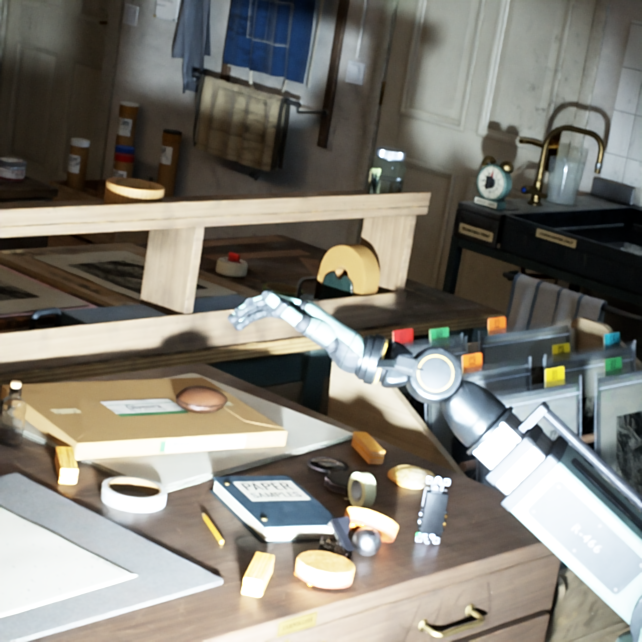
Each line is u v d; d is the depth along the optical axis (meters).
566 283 6.292
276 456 2.880
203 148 7.233
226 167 7.419
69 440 2.729
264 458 2.856
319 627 2.364
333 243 7.040
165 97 7.641
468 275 6.597
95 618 2.182
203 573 2.366
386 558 2.537
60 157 8.411
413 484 2.845
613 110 6.102
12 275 3.703
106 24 8.015
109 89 7.862
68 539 2.407
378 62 6.788
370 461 2.930
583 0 6.152
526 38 6.334
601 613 3.254
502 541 2.678
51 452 2.750
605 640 3.903
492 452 2.236
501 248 5.493
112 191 3.270
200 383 3.111
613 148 6.101
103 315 3.346
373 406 3.267
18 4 8.529
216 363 3.542
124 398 2.961
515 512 2.227
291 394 3.729
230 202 3.392
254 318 2.282
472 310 4.139
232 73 7.351
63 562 2.327
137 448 2.769
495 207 5.521
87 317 3.314
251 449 2.889
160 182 7.493
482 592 2.640
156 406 2.944
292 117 7.138
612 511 2.200
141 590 2.281
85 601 2.221
